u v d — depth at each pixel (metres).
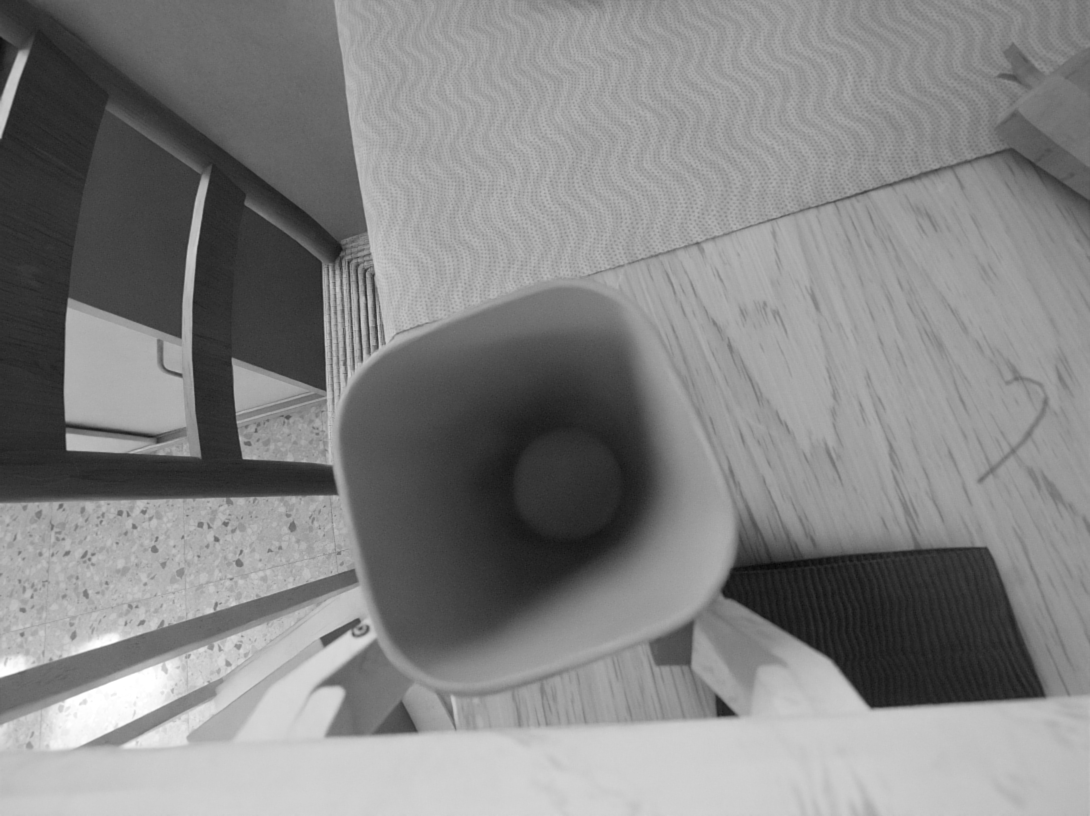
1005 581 0.138
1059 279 0.157
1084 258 0.157
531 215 0.192
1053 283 0.157
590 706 0.147
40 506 1.064
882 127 0.178
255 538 0.966
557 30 0.215
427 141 0.210
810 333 0.165
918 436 0.152
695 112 0.193
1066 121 0.146
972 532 0.143
